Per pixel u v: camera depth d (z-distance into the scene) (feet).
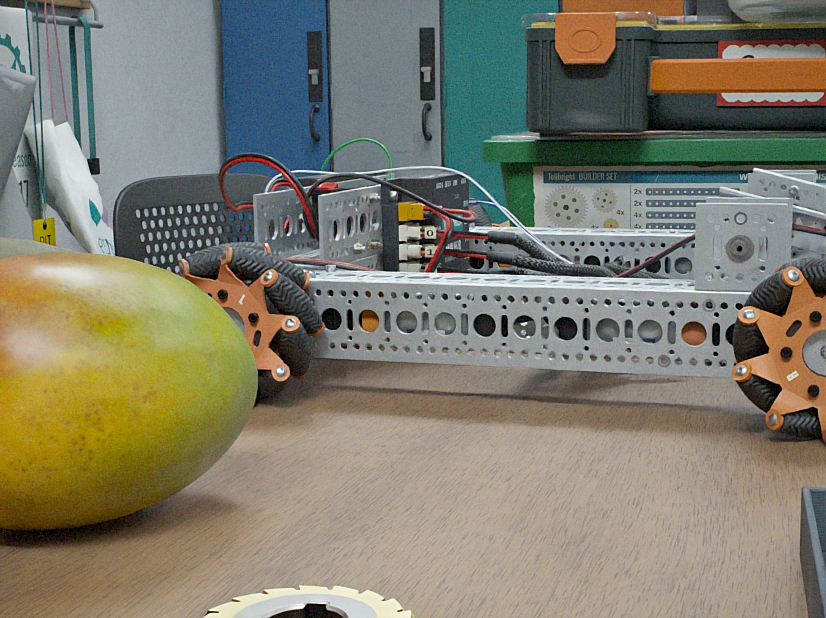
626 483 2.032
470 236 3.100
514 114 10.950
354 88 11.273
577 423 2.419
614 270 3.270
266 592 1.538
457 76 11.027
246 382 1.874
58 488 1.692
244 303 2.539
